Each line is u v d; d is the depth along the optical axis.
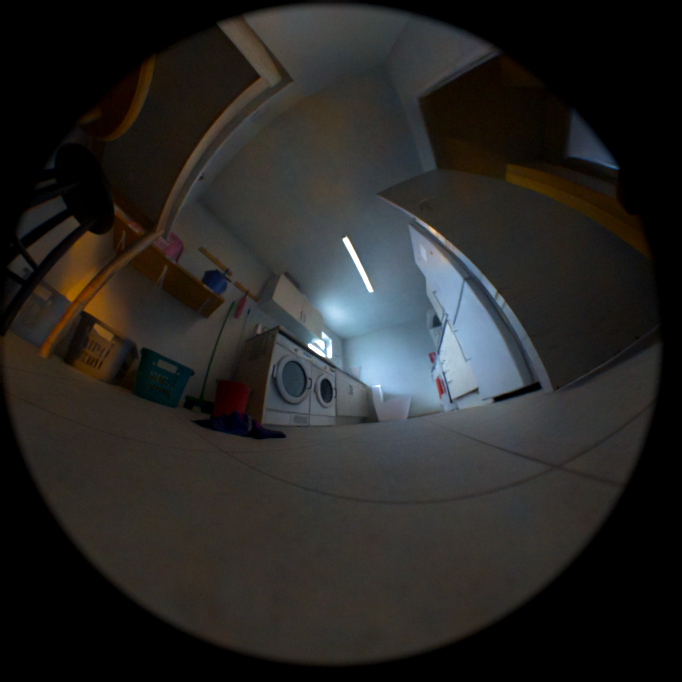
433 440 0.201
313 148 0.975
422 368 2.984
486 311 0.550
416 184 0.860
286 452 0.198
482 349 0.663
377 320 3.690
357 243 2.065
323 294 2.974
